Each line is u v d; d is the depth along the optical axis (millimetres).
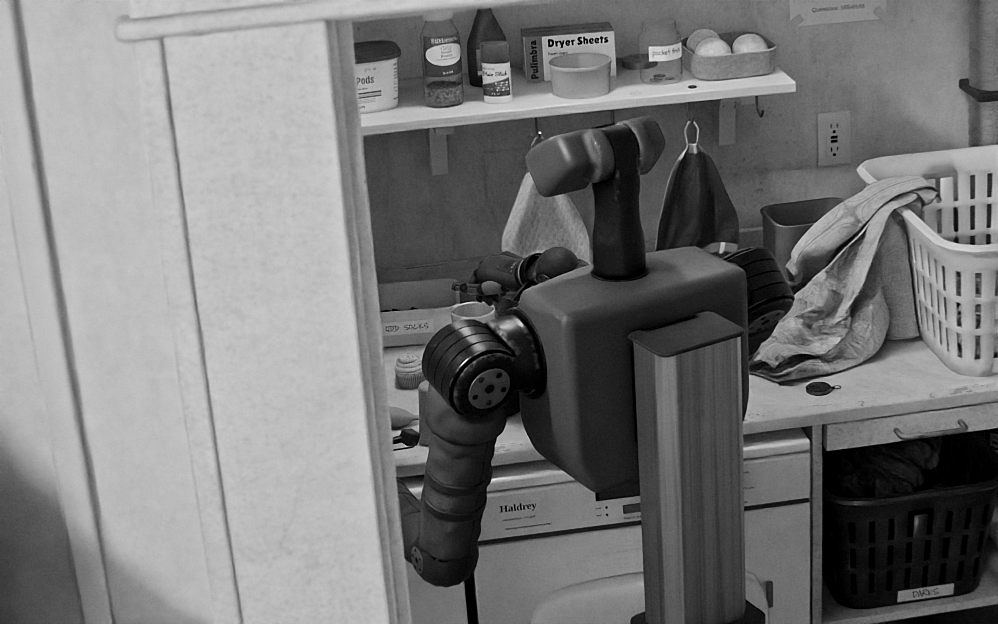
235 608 1252
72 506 1222
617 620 3323
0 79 1116
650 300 2509
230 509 1232
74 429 1203
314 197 1164
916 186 3430
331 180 1162
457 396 2495
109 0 1122
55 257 1174
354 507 1243
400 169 3745
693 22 3721
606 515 3281
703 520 2526
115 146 1154
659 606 2578
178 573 1264
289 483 1231
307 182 1160
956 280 3612
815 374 3388
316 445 1224
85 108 1143
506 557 3290
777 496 3317
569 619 3308
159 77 1118
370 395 1237
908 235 3453
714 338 2448
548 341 2506
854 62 3797
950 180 3737
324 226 1172
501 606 3324
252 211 1162
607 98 3452
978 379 3340
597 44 3569
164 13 1109
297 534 1245
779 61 3774
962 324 3311
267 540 1243
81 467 1213
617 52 3721
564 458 2566
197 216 1158
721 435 2497
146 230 1176
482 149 3754
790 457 3294
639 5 3693
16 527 1236
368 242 1240
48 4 1117
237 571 1248
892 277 3479
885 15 3768
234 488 1227
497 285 3244
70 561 1250
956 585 3516
